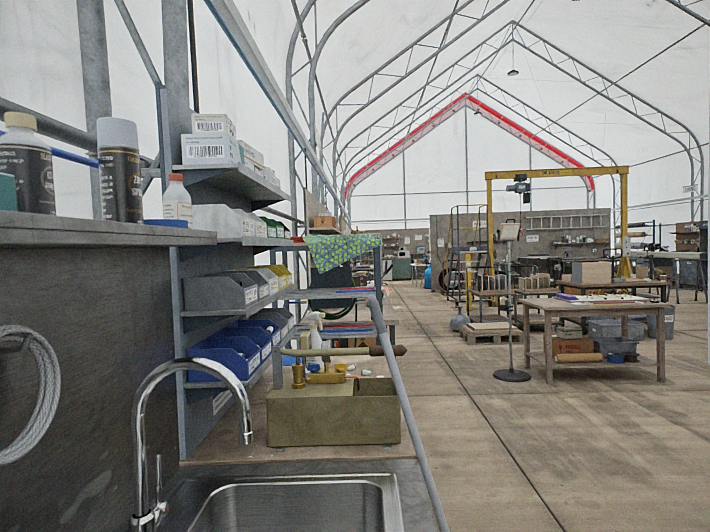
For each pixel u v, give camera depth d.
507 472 2.734
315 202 4.333
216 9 1.669
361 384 1.352
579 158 17.640
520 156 17.992
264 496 1.014
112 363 0.833
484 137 17.979
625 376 4.543
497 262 12.461
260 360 1.295
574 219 12.673
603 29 10.780
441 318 8.331
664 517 2.278
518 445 3.085
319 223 3.781
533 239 12.716
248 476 1.046
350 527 1.010
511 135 17.957
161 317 1.032
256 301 1.269
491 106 17.778
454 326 6.994
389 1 6.507
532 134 17.852
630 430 3.284
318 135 5.134
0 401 0.585
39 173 0.557
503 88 15.946
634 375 4.569
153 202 1.784
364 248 2.316
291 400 1.188
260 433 1.294
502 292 6.720
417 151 18.051
